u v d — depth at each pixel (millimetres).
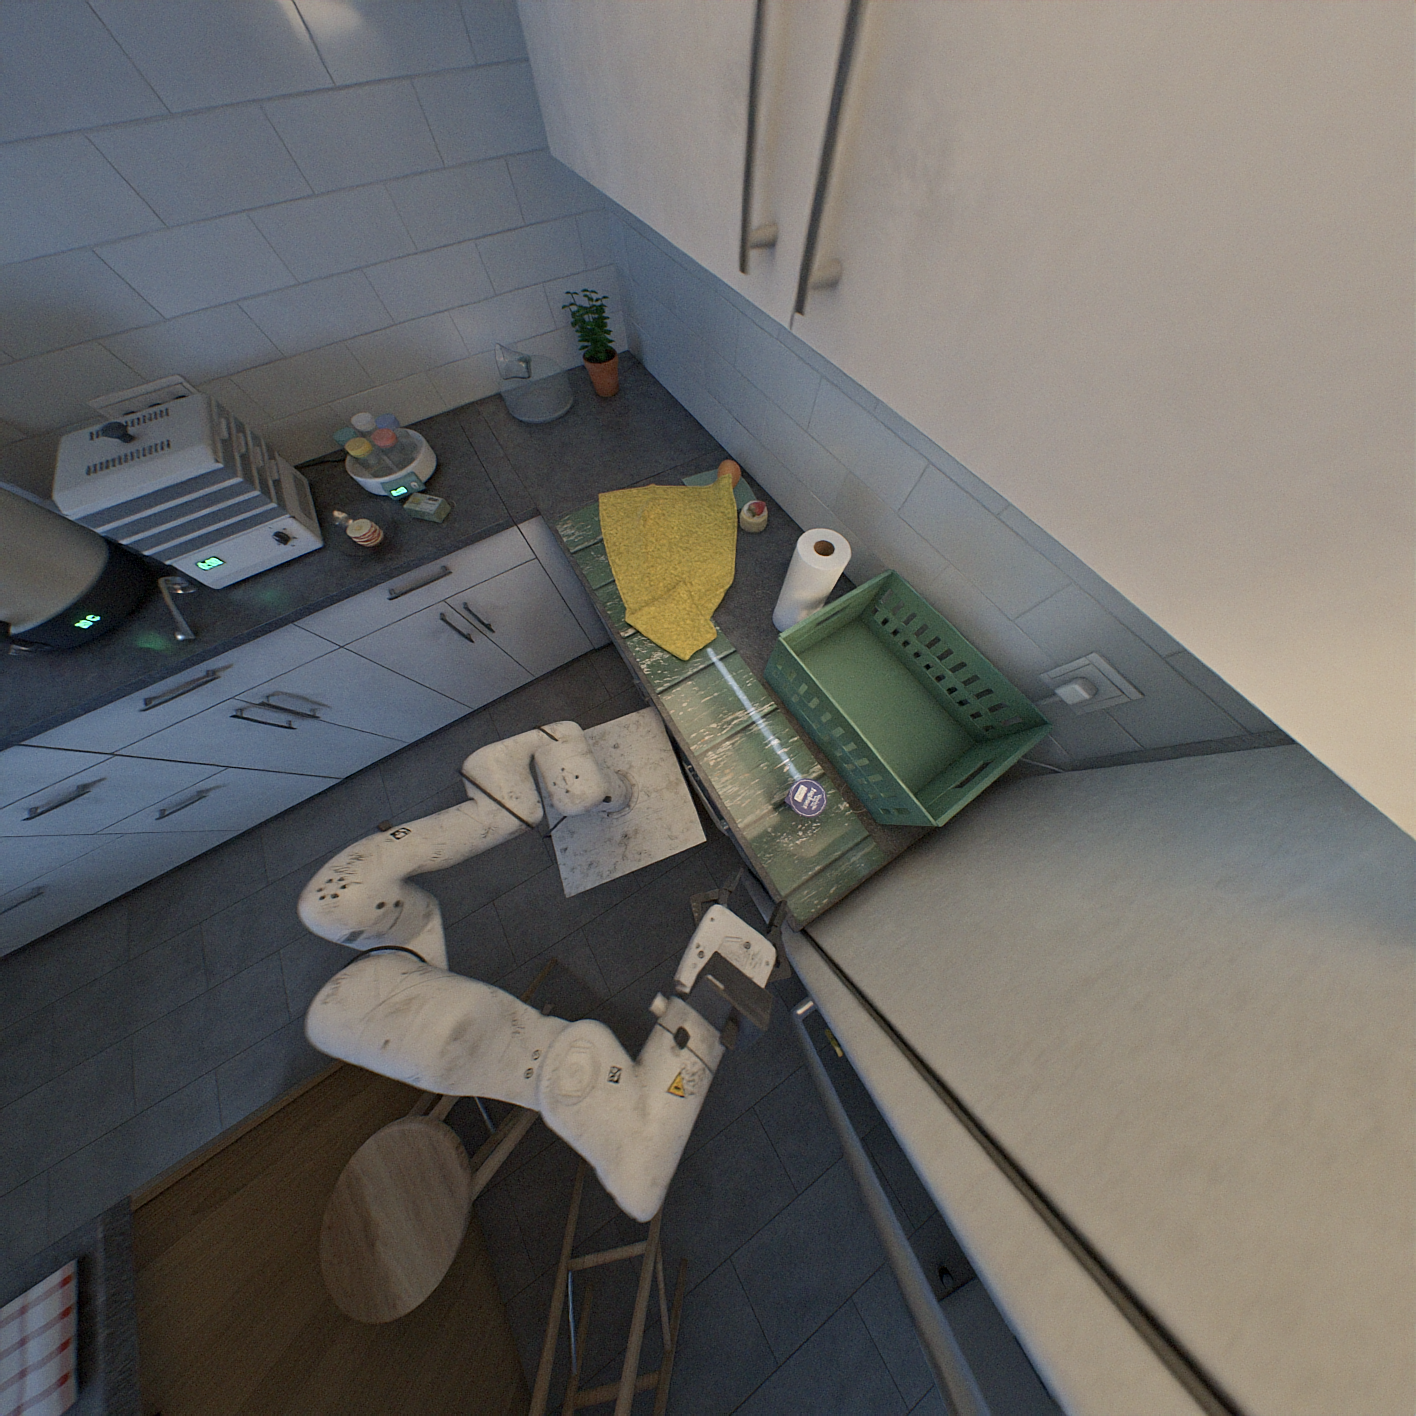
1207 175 117
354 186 690
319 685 1028
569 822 794
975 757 607
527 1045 356
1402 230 97
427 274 831
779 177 234
